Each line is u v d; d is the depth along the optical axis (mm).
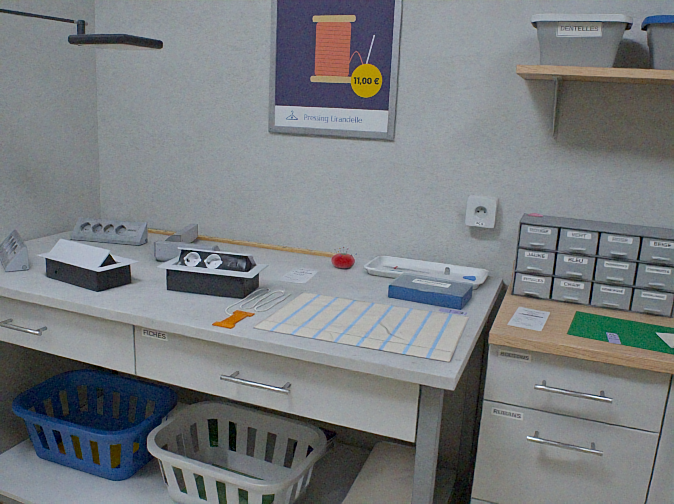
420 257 1984
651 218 1707
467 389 1924
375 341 1312
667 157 1661
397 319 1461
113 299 1513
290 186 2105
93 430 1801
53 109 2143
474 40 1788
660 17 1423
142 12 2185
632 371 1328
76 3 2172
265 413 1959
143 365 1478
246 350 1356
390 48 1876
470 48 1797
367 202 2013
